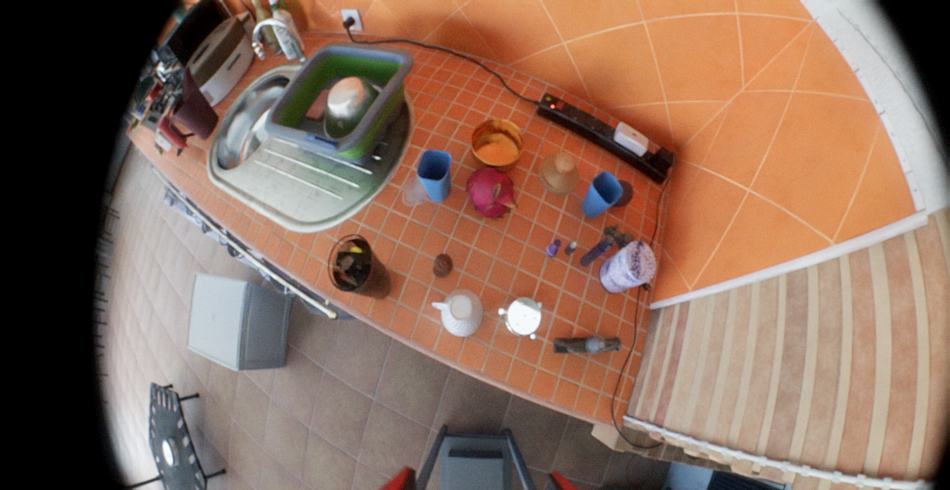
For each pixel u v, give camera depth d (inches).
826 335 7.30
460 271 21.65
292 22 16.27
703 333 16.77
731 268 15.11
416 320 20.42
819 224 8.37
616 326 23.59
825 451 5.60
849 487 3.75
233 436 38.64
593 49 20.44
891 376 3.40
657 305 23.21
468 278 21.67
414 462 50.20
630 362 23.42
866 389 4.51
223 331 30.07
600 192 23.53
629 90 23.10
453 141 23.12
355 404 49.36
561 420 57.70
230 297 31.36
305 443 44.87
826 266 7.91
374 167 21.44
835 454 5.09
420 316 20.51
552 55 22.68
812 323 8.37
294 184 19.49
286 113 16.71
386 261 20.50
